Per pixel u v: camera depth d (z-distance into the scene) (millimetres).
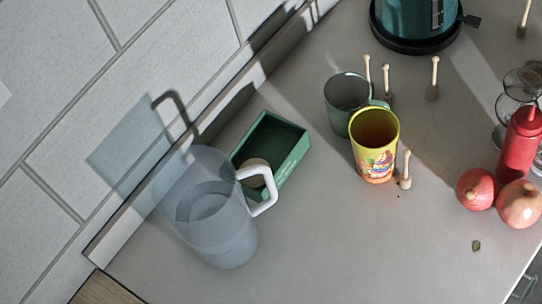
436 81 1179
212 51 1007
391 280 1059
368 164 1042
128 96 893
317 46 1196
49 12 684
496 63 1197
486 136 1147
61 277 981
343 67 1183
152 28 855
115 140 922
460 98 1170
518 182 1047
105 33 783
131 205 1022
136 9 807
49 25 695
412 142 1138
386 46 1195
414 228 1088
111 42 802
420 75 1182
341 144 1132
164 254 1060
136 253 1059
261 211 1029
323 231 1081
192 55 968
